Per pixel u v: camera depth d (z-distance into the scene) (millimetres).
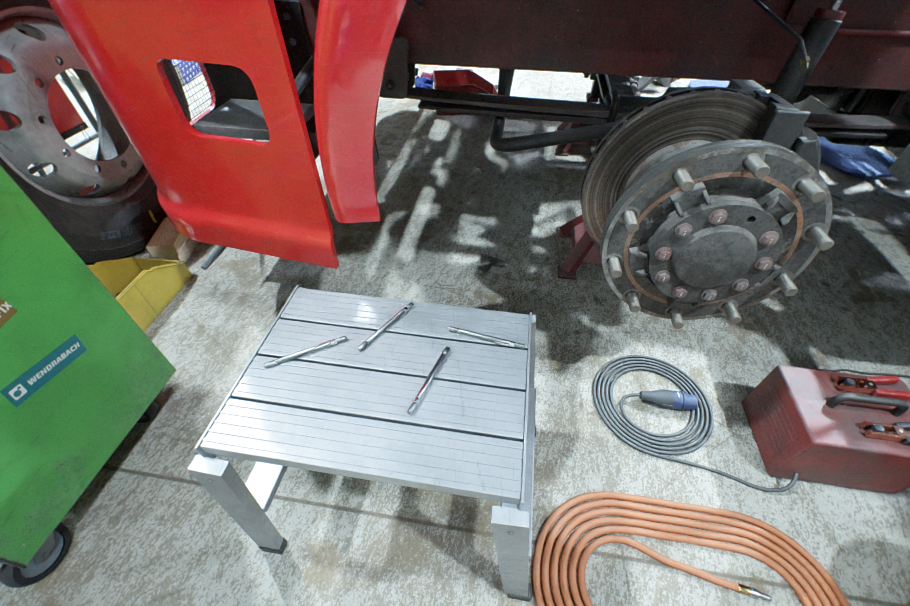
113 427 918
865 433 911
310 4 1273
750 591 864
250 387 649
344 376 664
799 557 911
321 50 633
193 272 1588
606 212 987
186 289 1522
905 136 1458
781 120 762
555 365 1289
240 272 1589
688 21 1158
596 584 887
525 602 864
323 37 619
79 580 888
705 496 1015
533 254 1674
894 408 947
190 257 1651
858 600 869
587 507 983
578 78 3185
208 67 1263
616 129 886
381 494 1015
